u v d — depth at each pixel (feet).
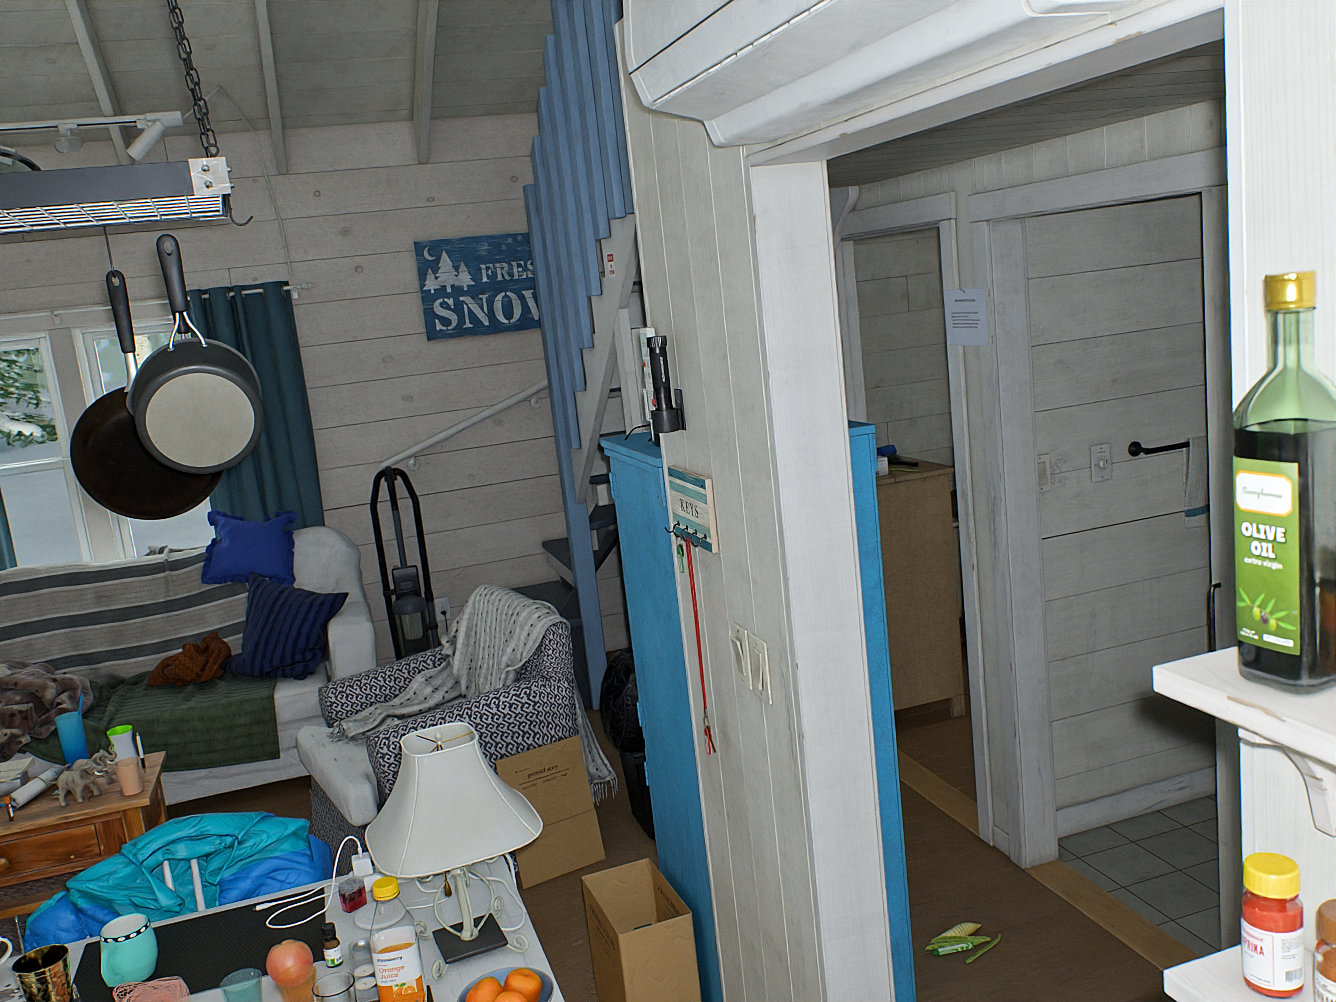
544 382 19.201
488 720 12.489
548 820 12.783
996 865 11.972
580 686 17.687
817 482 6.204
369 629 15.844
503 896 7.519
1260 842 3.252
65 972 6.357
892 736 9.050
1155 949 10.251
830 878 6.575
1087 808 12.399
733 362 6.494
